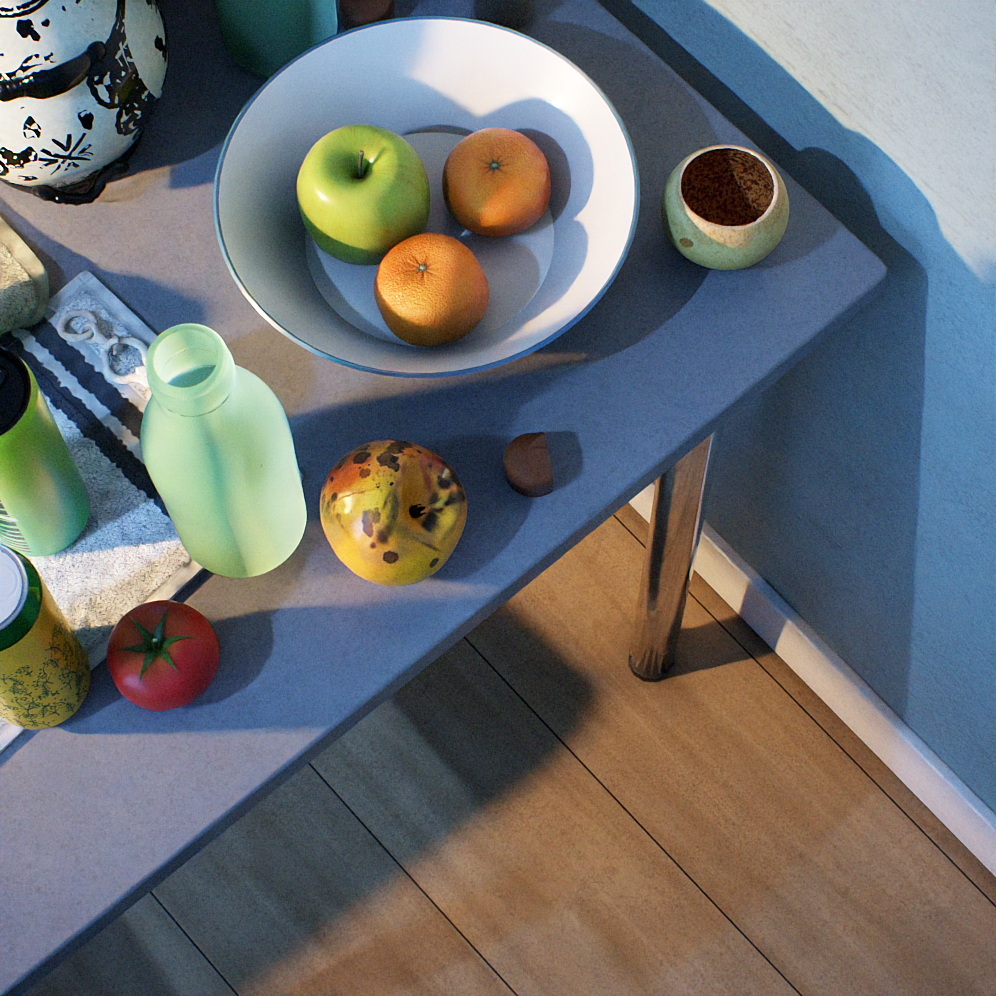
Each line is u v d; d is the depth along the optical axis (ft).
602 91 3.970
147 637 3.625
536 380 3.967
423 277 3.860
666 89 4.213
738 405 3.989
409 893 6.040
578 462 3.904
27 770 3.682
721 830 6.107
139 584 3.802
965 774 5.817
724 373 3.972
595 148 3.989
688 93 4.209
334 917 6.013
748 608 6.244
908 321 4.372
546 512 3.866
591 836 6.103
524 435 3.857
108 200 4.121
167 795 3.665
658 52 4.471
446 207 4.084
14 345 3.987
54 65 3.743
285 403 3.951
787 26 3.975
